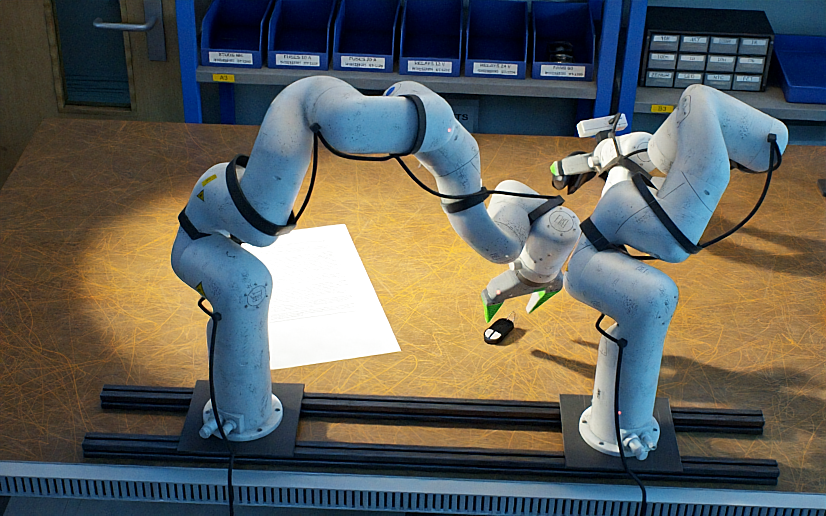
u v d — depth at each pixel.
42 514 2.819
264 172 1.875
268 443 2.042
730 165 2.090
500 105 3.565
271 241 1.915
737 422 2.127
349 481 2.030
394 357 2.294
